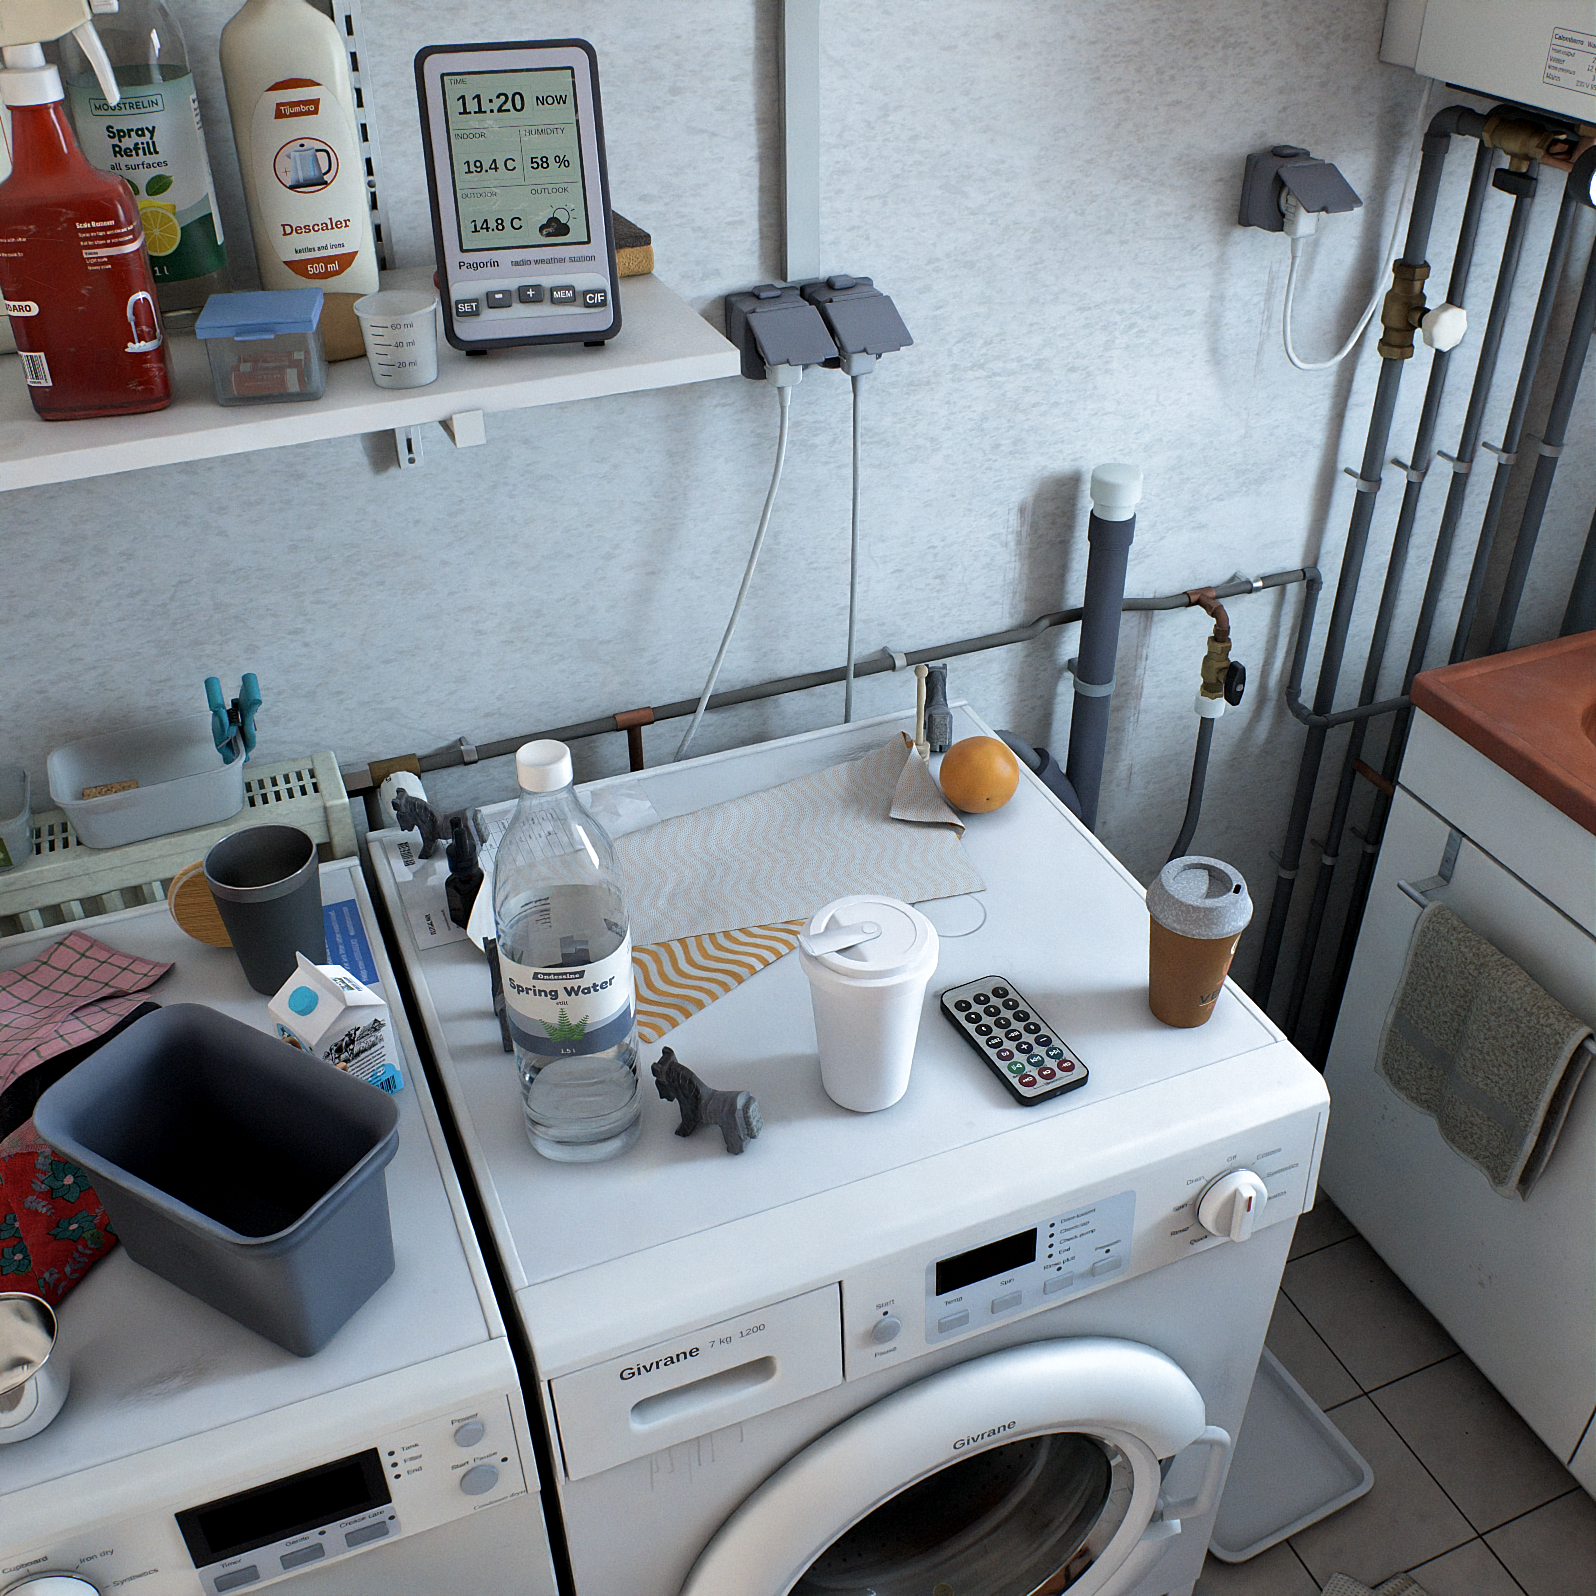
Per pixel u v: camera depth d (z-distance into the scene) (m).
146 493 1.267
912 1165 1.097
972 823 1.428
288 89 1.069
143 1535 0.912
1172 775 1.908
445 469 1.355
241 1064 1.011
